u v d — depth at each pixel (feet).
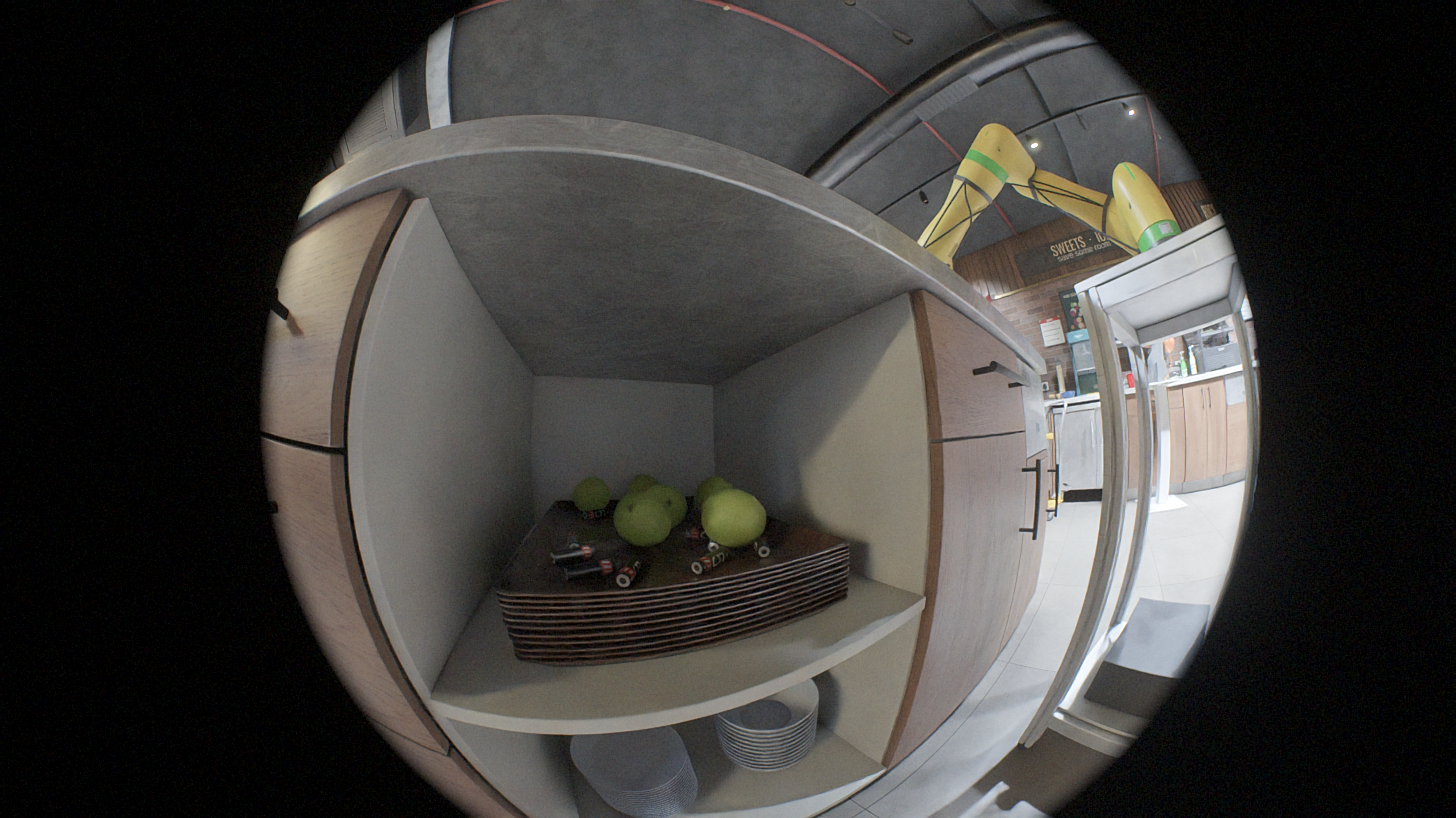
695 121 5.164
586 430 2.233
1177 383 2.319
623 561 0.904
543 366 1.840
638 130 0.458
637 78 3.542
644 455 2.451
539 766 0.373
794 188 0.655
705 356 1.925
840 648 0.697
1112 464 0.776
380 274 0.243
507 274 0.745
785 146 6.171
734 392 2.419
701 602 0.699
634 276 0.932
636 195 0.568
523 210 0.504
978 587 1.108
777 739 0.810
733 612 0.711
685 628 0.644
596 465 2.241
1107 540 0.723
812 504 1.555
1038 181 1.409
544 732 0.284
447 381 0.649
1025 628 1.912
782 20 2.375
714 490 1.641
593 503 1.548
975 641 1.136
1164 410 2.552
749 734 0.816
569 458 2.136
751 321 1.400
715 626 0.707
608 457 2.298
